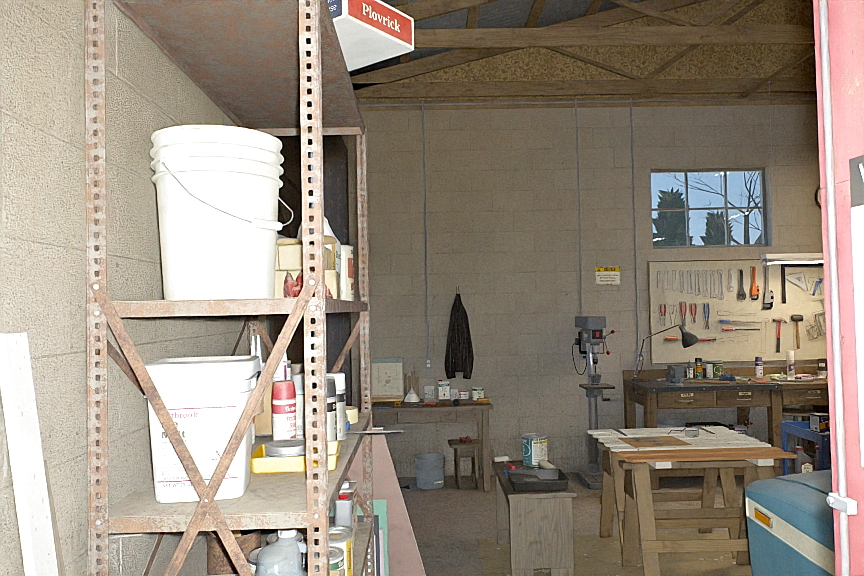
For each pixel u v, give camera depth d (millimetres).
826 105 672
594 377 6007
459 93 6423
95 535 1277
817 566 2012
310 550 1285
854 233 643
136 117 1589
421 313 6450
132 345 1287
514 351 6460
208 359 1544
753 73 6781
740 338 6489
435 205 6485
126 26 1544
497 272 6481
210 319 2120
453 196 6492
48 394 1188
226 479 1379
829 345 688
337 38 1689
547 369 6463
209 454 1372
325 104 2247
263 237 1445
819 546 2003
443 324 6452
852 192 645
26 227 1132
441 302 6458
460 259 6475
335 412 1832
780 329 6500
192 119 1988
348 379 6166
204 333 2057
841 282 666
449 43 5200
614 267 6505
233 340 2374
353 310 1951
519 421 6441
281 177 4803
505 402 6444
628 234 6520
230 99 2172
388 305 6445
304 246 1303
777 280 6515
